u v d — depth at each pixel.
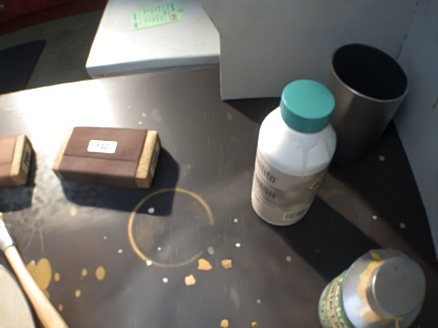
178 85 0.431
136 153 0.344
